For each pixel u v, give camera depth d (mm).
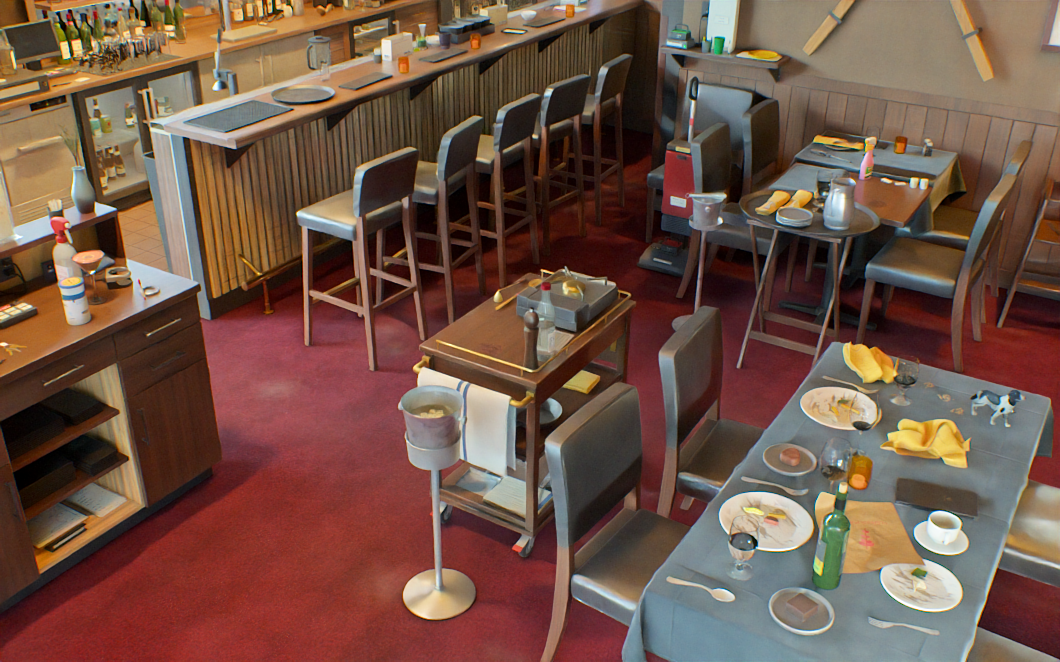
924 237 5837
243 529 4203
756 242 5154
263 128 5266
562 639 3690
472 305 5997
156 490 4165
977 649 3000
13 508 3610
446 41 6829
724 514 3064
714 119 6717
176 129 5307
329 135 6213
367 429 4853
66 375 3611
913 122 6198
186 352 4062
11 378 3448
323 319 5821
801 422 3545
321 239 6395
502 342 3905
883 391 3731
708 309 3878
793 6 6299
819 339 5217
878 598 2788
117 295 3947
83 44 7117
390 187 5054
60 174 6737
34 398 3569
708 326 3815
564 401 4188
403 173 5089
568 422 3190
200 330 4146
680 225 6430
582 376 4312
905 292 6222
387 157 4965
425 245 6750
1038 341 5698
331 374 5291
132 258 6513
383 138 6654
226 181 5612
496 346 3877
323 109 5595
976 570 2892
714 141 5801
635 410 3409
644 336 5692
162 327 3930
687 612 2757
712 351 3863
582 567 3304
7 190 6457
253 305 5962
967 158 6118
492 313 4114
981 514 3113
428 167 5756
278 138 5859
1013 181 5161
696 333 3731
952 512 3098
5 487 3561
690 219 5547
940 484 3243
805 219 4910
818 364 3898
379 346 5555
